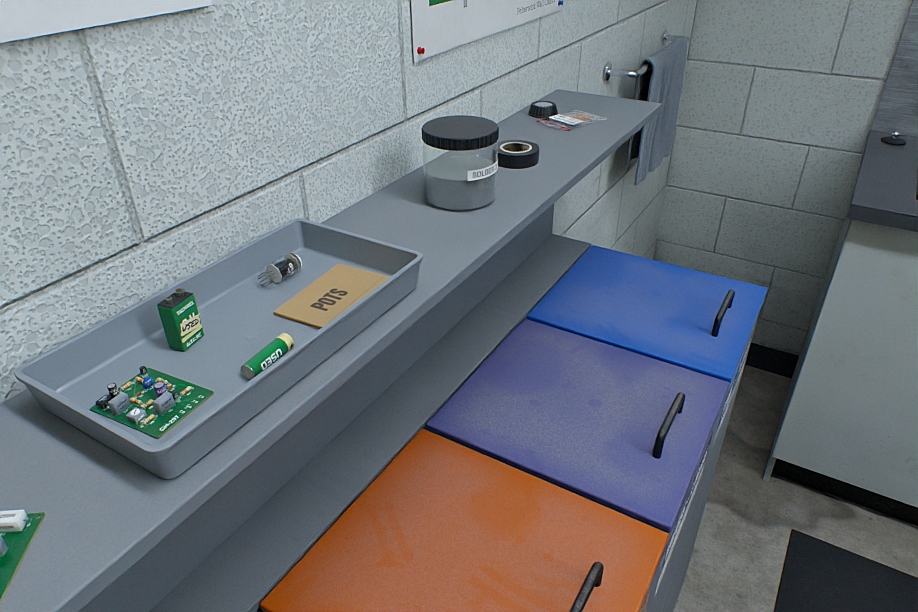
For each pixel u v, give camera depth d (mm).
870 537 1784
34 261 500
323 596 695
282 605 687
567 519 775
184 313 540
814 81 1898
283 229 678
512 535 757
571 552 737
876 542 1771
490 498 803
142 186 561
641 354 1054
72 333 542
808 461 1831
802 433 1801
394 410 939
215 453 457
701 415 922
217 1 574
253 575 717
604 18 1365
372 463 854
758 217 2158
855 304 1571
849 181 1970
